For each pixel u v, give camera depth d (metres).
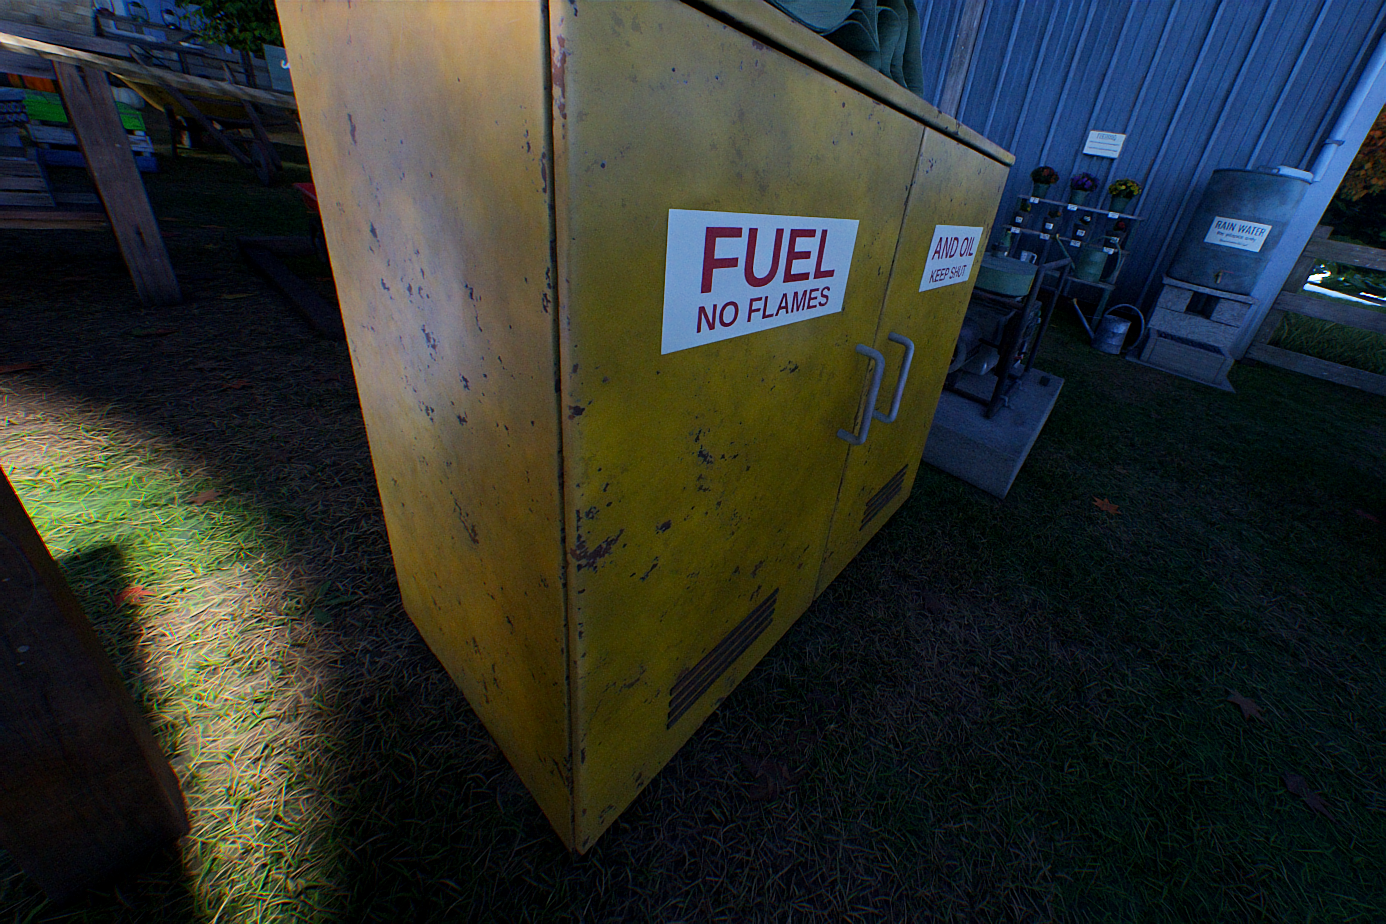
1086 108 4.143
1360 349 5.211
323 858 0.532
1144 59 3.859
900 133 0.539
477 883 0.535
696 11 0.286
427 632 0.697
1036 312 1.692
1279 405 2.958
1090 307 4.450
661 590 0.469
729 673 0.682
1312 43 3.339
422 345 0.437
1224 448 2.151
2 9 1.219
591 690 0.434
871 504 0.977
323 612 0.775
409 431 0.521
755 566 0.627
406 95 0.340
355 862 0.530
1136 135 3.995
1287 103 3.475
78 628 0.432
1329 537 1.596
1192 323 3.526
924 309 0.822
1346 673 1.067
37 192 1.473
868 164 0.506
